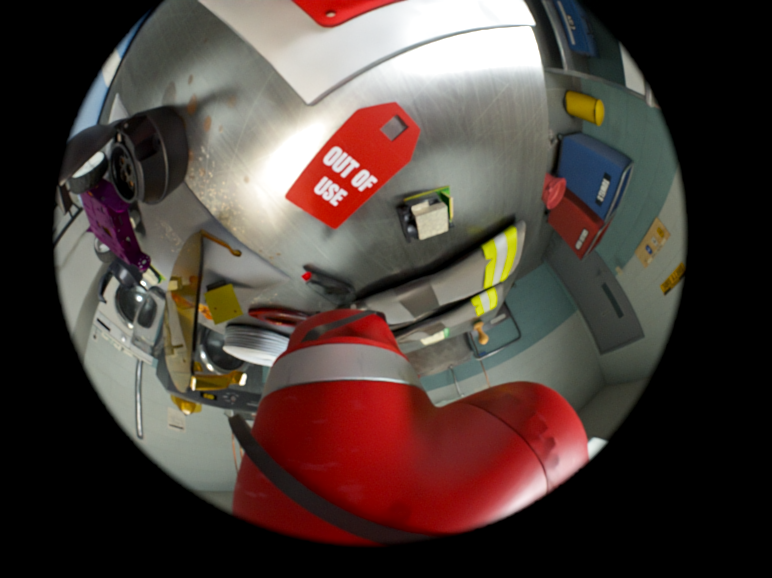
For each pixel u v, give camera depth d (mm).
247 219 129
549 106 690
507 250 180
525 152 117
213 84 56
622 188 414
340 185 122
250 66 58
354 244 164
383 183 125
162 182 62
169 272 152
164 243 121
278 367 54
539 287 2040
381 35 50
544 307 1798
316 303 227
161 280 150
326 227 147
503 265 198
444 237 175
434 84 83
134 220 77
